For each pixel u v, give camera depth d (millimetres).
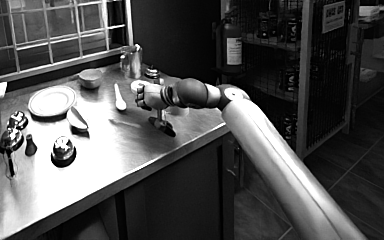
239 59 1213
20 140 581
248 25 1479
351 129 1357
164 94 506
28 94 881
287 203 274
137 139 546
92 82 824
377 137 1283
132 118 637
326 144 1274
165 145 515
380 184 1011
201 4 1286
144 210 511
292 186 276
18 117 652
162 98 509
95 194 418
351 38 1210
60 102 769
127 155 497
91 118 661
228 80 1439
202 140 537
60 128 629
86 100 777
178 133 551
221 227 662
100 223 640
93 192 416
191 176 583
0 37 920
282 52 1616
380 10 1522
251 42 1261
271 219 919
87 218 658
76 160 500
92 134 586
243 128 353
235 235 876
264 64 1575
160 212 546
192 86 438
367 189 996
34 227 372
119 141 546
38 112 697
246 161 1220
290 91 1172
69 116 639
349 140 1284
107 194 430
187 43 1269
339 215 245
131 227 499
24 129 644
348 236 232
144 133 566
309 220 251
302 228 254
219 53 1273
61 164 486
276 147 312
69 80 962
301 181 275
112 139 557
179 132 554
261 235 866
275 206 968
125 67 933
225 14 1246
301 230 255
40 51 1009
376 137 1283
